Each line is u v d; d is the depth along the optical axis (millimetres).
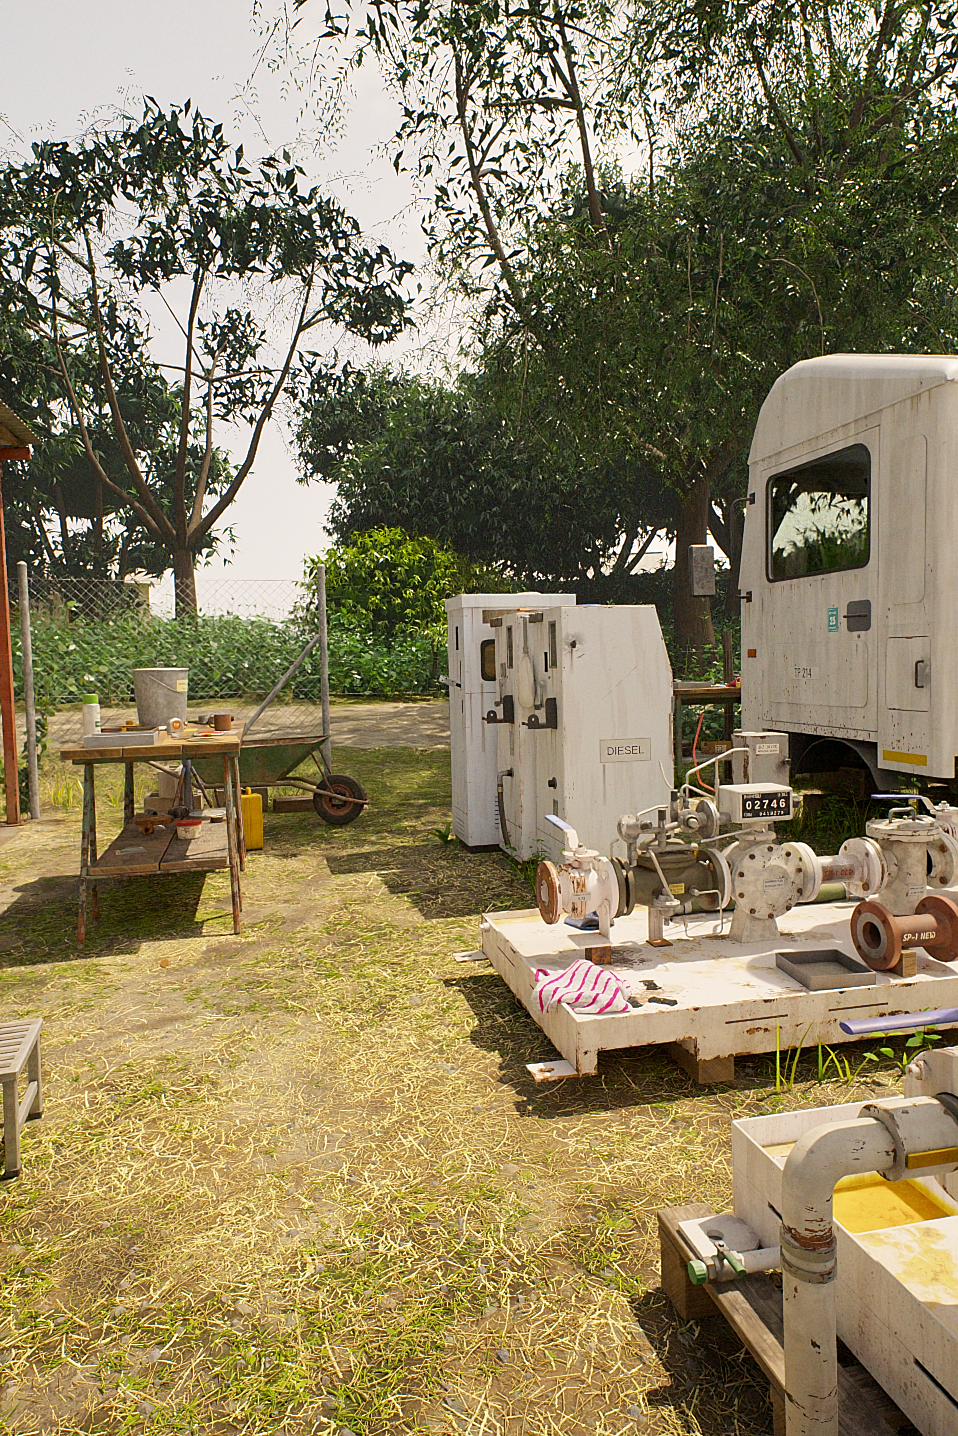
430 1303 1548
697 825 2687
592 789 4191
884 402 4409
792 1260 1082
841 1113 1600
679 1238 1503
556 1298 1558
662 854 2701
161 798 6343
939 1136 1091
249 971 3233
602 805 4207
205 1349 1469
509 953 2789
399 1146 2046
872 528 4517
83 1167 1999
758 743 3189
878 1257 1280
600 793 4202
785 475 5633
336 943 3528
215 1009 2886
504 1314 1524
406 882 4476
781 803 2799
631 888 2675
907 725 4322
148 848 3954
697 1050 2272
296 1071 2433
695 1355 1431
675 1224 1539
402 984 3062
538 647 4469
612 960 2693
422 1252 1684
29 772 6632
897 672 4376
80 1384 1410
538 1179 1906
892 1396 1182
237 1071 2443
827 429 4823
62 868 5003
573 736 4156
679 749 7078
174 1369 1431
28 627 6587
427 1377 1399
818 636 4973
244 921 3866
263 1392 1381
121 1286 1616
